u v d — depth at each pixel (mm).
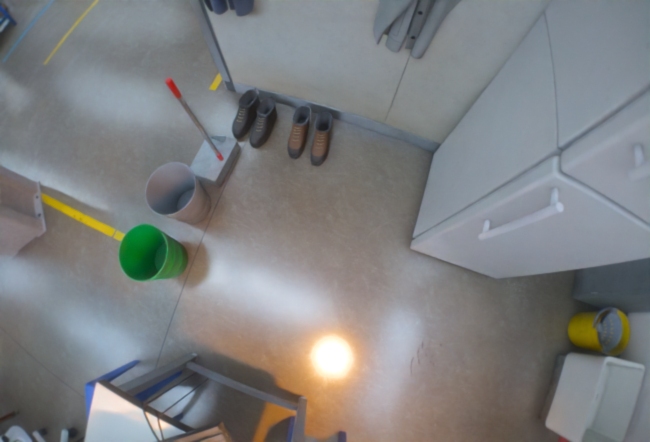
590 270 1374
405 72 1163
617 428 981
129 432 656
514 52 794
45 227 1521
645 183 367
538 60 626
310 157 1591
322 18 1018
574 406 1079
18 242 1416
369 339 1436
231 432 1311
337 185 1611
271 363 1401
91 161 1632
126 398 690
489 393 1368
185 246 1523
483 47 880
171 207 1504
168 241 1265
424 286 1499
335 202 1590
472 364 1406
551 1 589
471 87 1092
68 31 1953
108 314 1427
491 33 810
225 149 1547
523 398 1355
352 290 1490
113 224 1542
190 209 1331
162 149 1650
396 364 1408
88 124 1697
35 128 1700
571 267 897
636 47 272
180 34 1874
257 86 1623
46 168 1622
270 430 1321
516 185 635
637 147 309
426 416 1345
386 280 1503
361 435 1322
